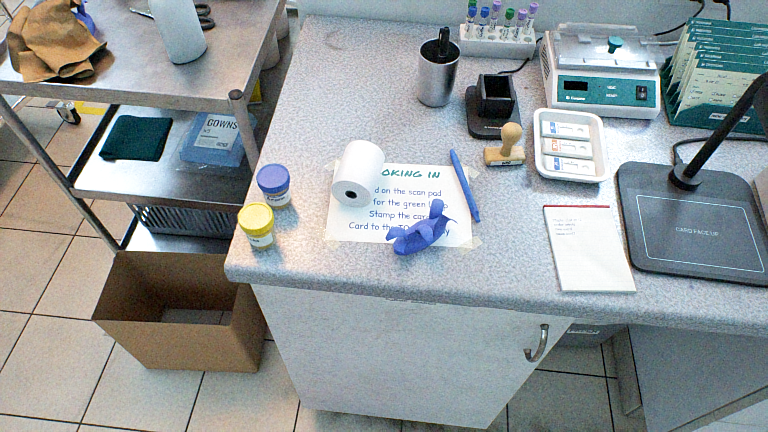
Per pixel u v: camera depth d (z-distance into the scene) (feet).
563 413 4.768
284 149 2.671
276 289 2.502
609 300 2.195
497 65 3.095
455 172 2.596
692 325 2.212
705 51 2.663
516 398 4.841
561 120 2.791
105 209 6.035
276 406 4.764
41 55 3.082
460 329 2.660
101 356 5.012
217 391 4.835
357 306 2.563
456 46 2.707
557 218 2.419
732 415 3.328
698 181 2.487
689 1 3.020
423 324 2.658
